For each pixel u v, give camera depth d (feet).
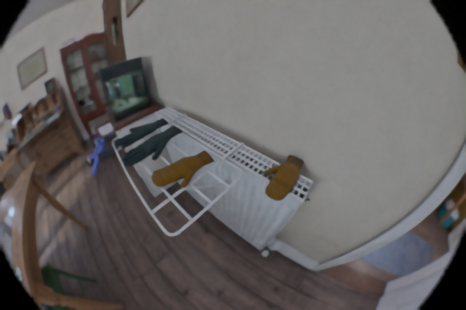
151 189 3.482
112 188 3.764
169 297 1.759
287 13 0.736
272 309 1.601
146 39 2.113
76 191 3.386
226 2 0.940
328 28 0.627
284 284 2.020
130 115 2.482
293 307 1.557
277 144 1.471
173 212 3.396
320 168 1.239
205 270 2.339
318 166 1.246
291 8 0.691
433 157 0.348
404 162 0.597
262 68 1.152
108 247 2.328
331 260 1.617
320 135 1.100
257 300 1.802
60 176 3.734
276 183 1.138
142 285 1.842
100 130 5.885
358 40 0.533
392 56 0.408
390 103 0.568
